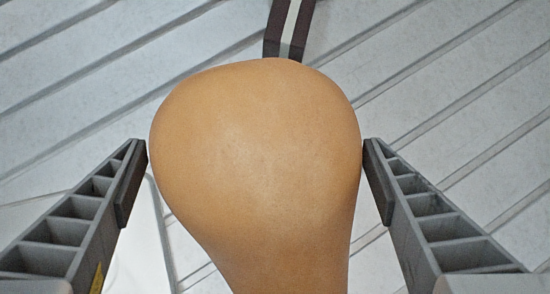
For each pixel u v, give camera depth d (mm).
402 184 129
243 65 132
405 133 491
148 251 431
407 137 502
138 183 138
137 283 423
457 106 515
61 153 466
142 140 146
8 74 486
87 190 126
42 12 507
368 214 466
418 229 108
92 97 484
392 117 495
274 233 128
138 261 428
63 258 102
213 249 140
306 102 124
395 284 449
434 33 525
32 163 474
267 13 520
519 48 525
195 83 132
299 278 140
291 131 120
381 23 533
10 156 463
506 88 511
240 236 129
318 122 124
